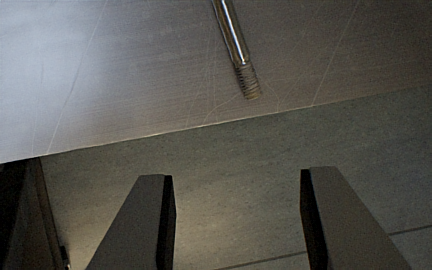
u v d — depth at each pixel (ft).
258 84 0.899
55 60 0.874
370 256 0.410
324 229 0.439
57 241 3.301
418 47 0.942
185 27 0.889
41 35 0.864
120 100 0.898
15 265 1.436
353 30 0.923
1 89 0.872
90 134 0.903
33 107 0.883
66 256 3.926
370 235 0.428
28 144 0.894
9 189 1.978
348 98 0.944
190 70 0.903
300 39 0.915
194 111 0.916
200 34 0.894
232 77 0.913
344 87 0.940
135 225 0.470
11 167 2.342
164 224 0.472
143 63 0.891
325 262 0.427
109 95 0.894
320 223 0.452
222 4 0.864
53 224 3.278
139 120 0.908
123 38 0.880
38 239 3.229
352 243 0.423
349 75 0.937
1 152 0.891
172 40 0.890
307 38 0.916
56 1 0.857
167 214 0.482
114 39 0.879
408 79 0.951
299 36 0.914
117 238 0.459
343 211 0.454
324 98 0.939
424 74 0.953
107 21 0.872
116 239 0.458
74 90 0.886
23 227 1.767
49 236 3.287
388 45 0.935
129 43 0.883
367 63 0.937
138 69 0.892
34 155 0.898
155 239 0.452
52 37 0.867
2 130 0.884
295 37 0.913
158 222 0.470
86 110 0.895
